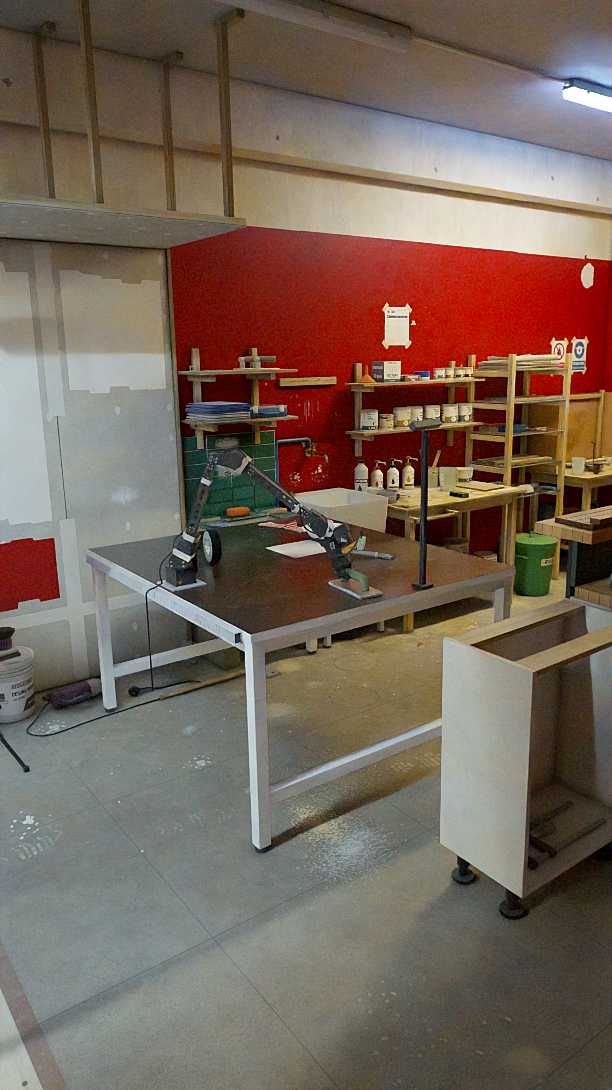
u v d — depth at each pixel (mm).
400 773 3245
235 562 3393
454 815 2480
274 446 4684
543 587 5539
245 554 3527
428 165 4775
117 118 3640
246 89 3988
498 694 2234
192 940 2335
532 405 5942
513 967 2214
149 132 3739
